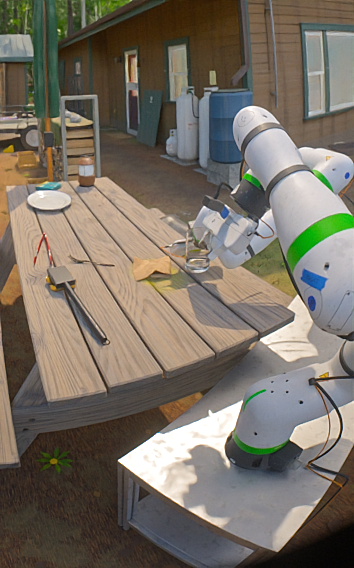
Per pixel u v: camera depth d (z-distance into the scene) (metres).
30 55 11.829
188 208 3.451
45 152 5.342
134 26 8.452
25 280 1.071
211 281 0.997
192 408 0.550
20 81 11.852
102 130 9.322
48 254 1.287
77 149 4.022
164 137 6.919
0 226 3.112
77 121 4.079
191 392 0.824
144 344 0.730
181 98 5.472
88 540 0.281
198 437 0.445
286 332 0.780
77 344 0.722
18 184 4.571
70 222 1.641
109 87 10.299
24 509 0.403
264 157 0.593
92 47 10.332
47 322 0.824
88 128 4.033
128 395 0.766
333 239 0.355
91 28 8.189
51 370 0.612
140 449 0.431
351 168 0.889
